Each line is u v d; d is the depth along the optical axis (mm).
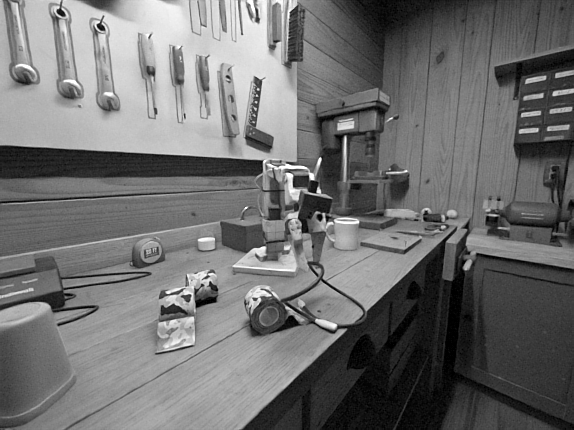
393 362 972
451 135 1588
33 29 499
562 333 1023
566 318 1010
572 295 991
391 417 890
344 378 457
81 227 614
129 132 641
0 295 397
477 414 1162
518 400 1178
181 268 632
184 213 807
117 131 622
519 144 1345
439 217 1412
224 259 699
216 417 240
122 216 678
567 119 1244
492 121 1444
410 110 1732
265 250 677
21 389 233
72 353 329
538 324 1070
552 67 1261
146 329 380
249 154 939
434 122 1643
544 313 1053
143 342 350
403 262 664
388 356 942
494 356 1190
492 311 1175
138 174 696
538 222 1193
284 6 995
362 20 1528
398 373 1045
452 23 1516
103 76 579
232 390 270
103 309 438
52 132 535
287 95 1059
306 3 1138
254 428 243
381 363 965
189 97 748
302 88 1176
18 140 499
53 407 251
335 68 1362
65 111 547
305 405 384
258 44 919
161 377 289
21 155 527
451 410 1183
